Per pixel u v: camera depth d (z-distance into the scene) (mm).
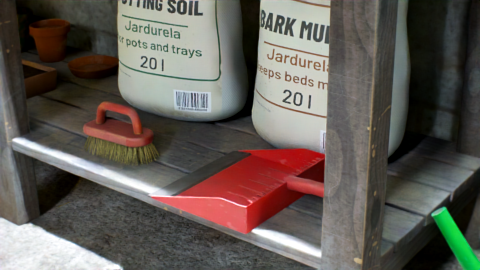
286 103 1402
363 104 995
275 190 1241
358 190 1041
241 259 1504
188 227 1624
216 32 1523
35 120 1677
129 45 1620
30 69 1873
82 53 2135
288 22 1364
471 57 1405
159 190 1342
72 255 1522
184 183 1358
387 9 962
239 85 1593
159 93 1603
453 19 1488
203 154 1486
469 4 1458
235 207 1196
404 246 1223
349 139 1025
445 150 1491
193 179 1372
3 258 1511
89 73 1910
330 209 1082
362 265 1079
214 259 1505
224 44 1536
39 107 1738
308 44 1340
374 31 953
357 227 1061
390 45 991
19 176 1600
